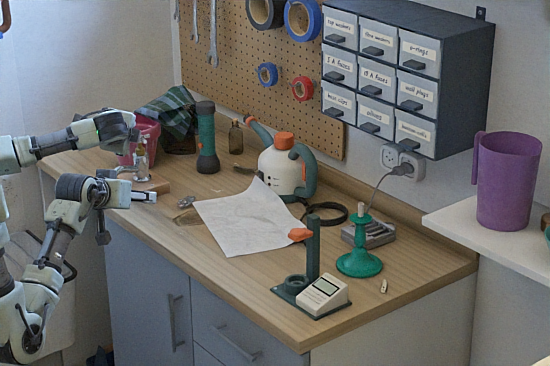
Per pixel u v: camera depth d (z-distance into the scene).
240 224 2.315
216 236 2.262
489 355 2.225
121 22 2.834
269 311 1.972
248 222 2.324
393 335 2.060
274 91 2.573
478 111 2.008
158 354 2.439
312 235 1.990
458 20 1.973
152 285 2.359
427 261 2.149
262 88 2.613
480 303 2.201
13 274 2.860
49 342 2.645
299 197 2.398
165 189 2.467
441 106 1.929
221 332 2.083
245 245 2.221
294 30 2.344
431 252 2.186
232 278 2.091
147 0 2.864
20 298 1.711
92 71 2.828
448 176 2.171
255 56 2.599
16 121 2.712
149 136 2.449
